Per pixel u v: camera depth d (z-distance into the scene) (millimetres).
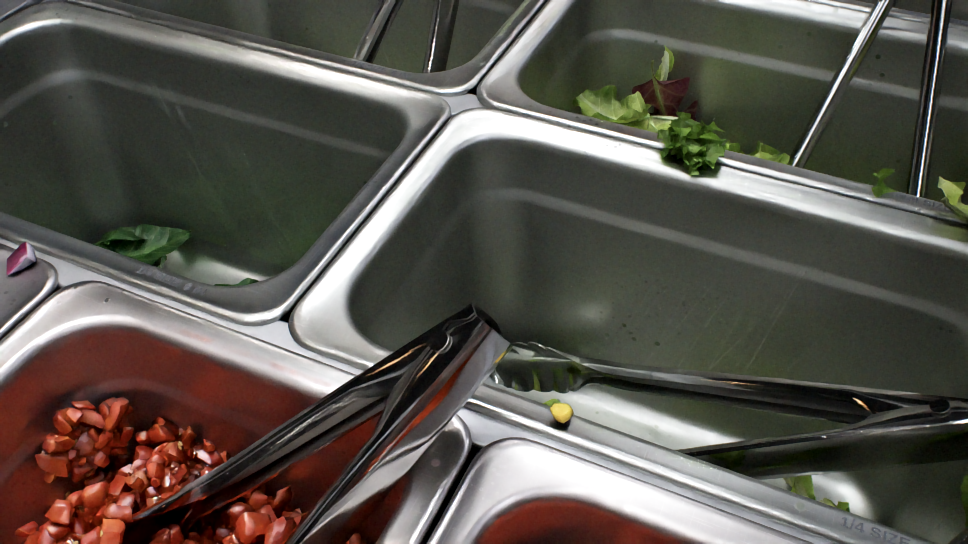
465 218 423
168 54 473
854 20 477
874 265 371
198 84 478
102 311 331
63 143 524
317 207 493
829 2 489
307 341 317
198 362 322
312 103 450
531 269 453
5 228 364
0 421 313
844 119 507
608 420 472
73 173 536
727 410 453
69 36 494
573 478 277
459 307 443
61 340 326
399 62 616
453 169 401
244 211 523
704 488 273
